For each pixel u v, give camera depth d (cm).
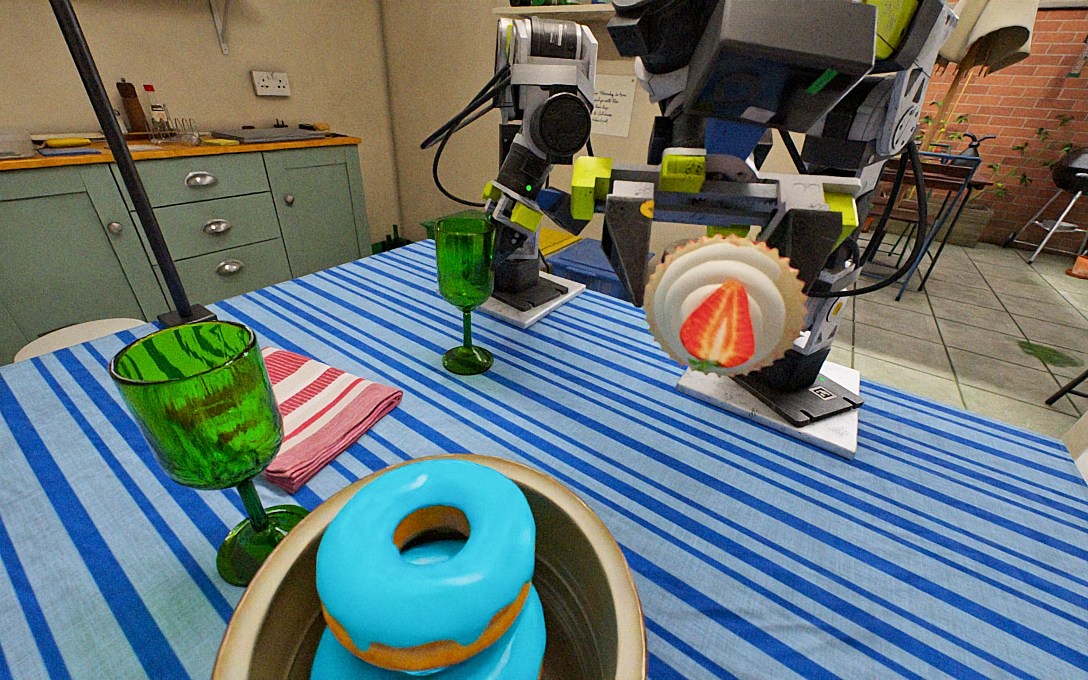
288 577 20.2
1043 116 359.7
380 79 228.5
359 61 216.1
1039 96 356.7
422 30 207.1
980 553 40.0
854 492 45.4
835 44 18.1
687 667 30.7
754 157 27.2
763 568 37.5
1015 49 232.7
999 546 40.7
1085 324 259.0
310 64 197.8
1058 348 230.1
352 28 207.9
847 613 34.6
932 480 47.5
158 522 38.0
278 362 57.1
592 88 44.7
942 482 47.3
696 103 21.6
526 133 46.1
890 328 239.4
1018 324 253.6
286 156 165.2
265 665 18.7
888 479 47.3
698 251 18.8
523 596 17.6
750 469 47.4
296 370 56.3
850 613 34.6
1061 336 242.9
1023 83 358.7
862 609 34.9
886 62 34.0
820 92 19.6
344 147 183.1
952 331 240.6
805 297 17.8
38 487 40.4
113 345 60.9
